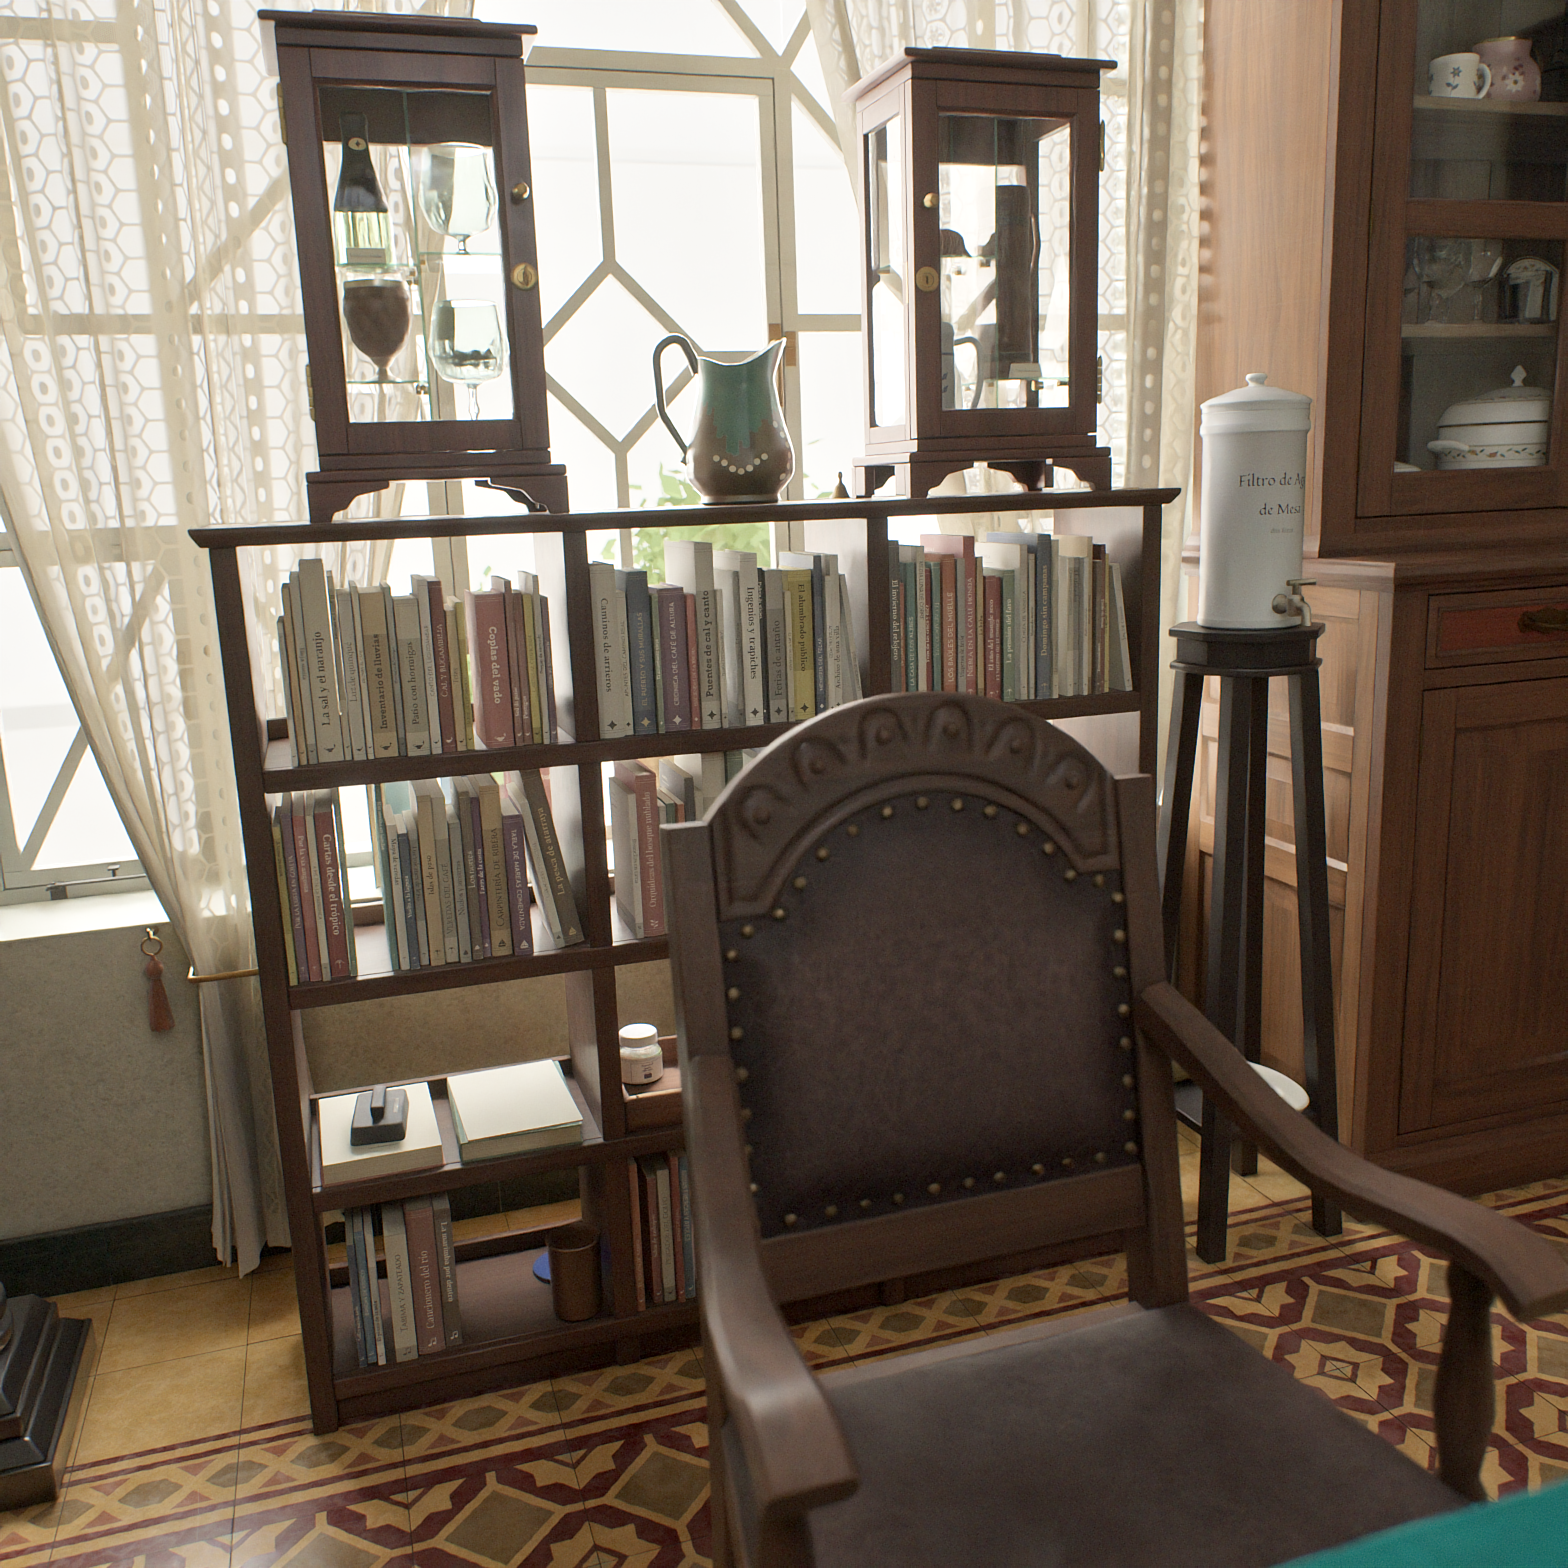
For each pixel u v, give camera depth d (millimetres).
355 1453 1759
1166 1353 1124
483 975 1749
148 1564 1586
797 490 2481
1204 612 2035
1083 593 1927
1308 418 1960
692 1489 1673
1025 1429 1047
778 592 1794
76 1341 1923
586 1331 1884
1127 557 1961
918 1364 1183
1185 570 2485
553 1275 1892
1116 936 1208
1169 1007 1185
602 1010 1808
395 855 1704
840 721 1127
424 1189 1777
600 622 1726
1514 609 2091
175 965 2115
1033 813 1181
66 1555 1605
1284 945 2338
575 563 1692
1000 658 1920
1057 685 1936
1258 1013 2287
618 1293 1890
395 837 1700
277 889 1682
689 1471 1703
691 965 1094
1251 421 1928
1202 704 2489
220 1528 1638
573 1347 1883
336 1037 2210
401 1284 1805
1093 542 2043
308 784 1642
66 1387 1829
